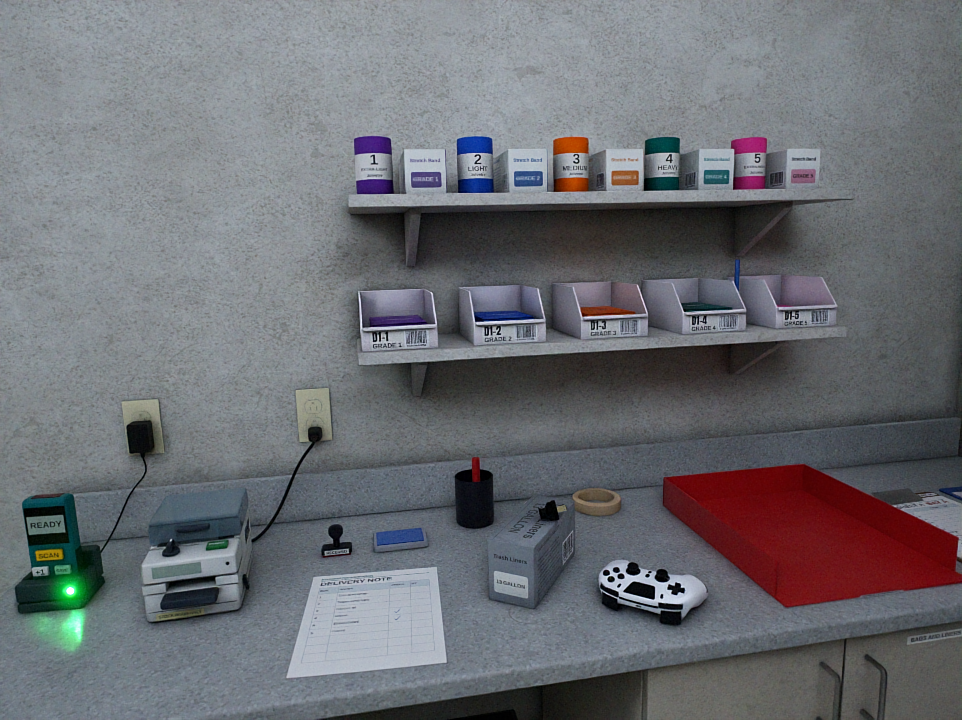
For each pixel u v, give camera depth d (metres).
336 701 0.845
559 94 1.391
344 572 1.166
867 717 1.031
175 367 1.335
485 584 1.111
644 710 0.980
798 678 1.012
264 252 1.331
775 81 1.476
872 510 1.275
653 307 1.434
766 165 1.371
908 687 1.056
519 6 1.347
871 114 1.533
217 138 1.281
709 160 1.275
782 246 1.545
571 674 0.904
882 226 1.586
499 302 1.428
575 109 1.402
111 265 1.282
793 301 1.506
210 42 1.252
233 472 1.391
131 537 1.332
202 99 1.265
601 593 1.073
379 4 1.297
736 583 1.092
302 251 1.345
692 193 1.250
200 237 1.304
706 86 1.448
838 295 1.594
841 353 1.622
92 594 1.101
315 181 1.328
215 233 1.308
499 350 1.229
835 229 1.564
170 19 1.233
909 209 1.592
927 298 1.643
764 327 1.385
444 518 1.387
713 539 1.219
